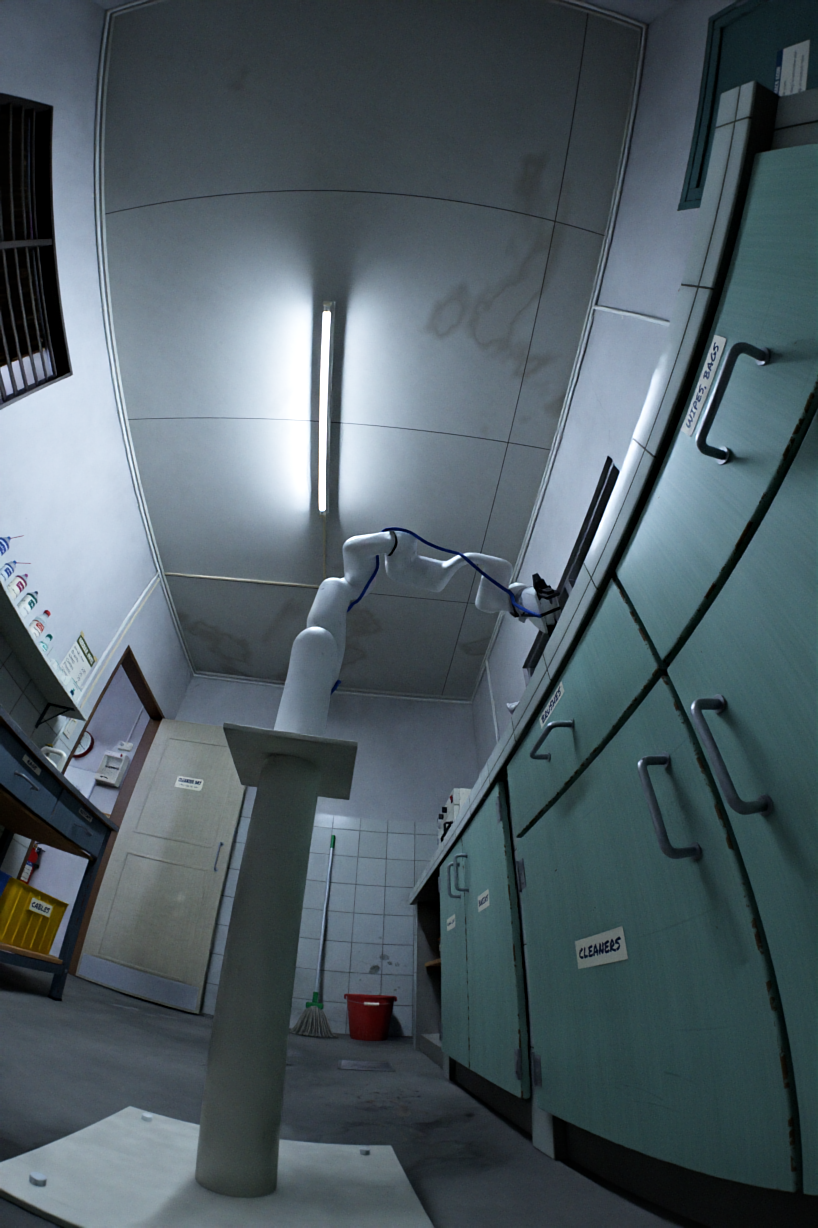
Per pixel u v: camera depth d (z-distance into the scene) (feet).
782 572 0.847
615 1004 1.112
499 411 7.188
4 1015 1.748
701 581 1.177
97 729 10.273
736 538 1.023
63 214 3.746
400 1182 0.898
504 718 9.333
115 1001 4.386
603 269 5.189
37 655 4.952
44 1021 2.098
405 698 12.463
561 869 1.826
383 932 7.702
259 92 3.509
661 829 1.050
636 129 3.480
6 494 4.514
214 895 7.159
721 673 1.051
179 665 11.202
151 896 6.883
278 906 1.657
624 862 1.349
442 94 3.639
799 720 0.748
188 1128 1.135
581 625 2.007
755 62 1.236
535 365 6.581
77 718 6.023
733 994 0.668
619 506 1.680
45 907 3.422
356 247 5.373
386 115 3.904
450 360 6.616
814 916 0.550
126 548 8.039
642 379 4.530
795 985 0.513
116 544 7.642
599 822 1.590
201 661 11.995
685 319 1.145
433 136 4.132
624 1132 0.730
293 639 11.229
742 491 0.994
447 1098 2.266
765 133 0.567
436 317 6.132
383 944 7.505
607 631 1.769
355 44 3.034
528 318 6.048
